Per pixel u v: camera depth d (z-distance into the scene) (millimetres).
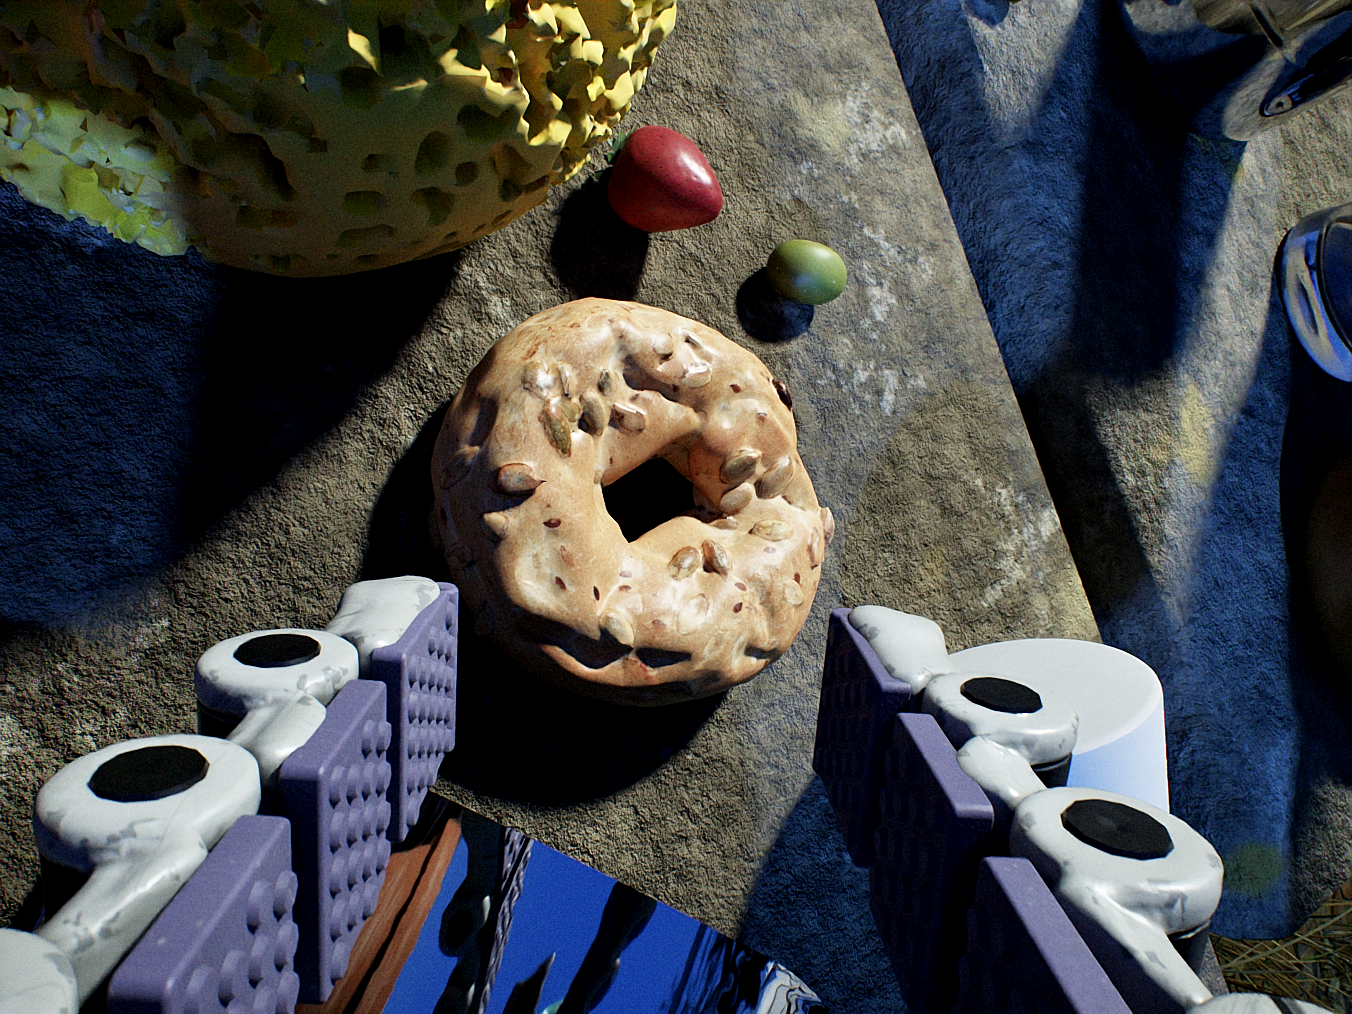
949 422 284
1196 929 71
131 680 182
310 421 203
